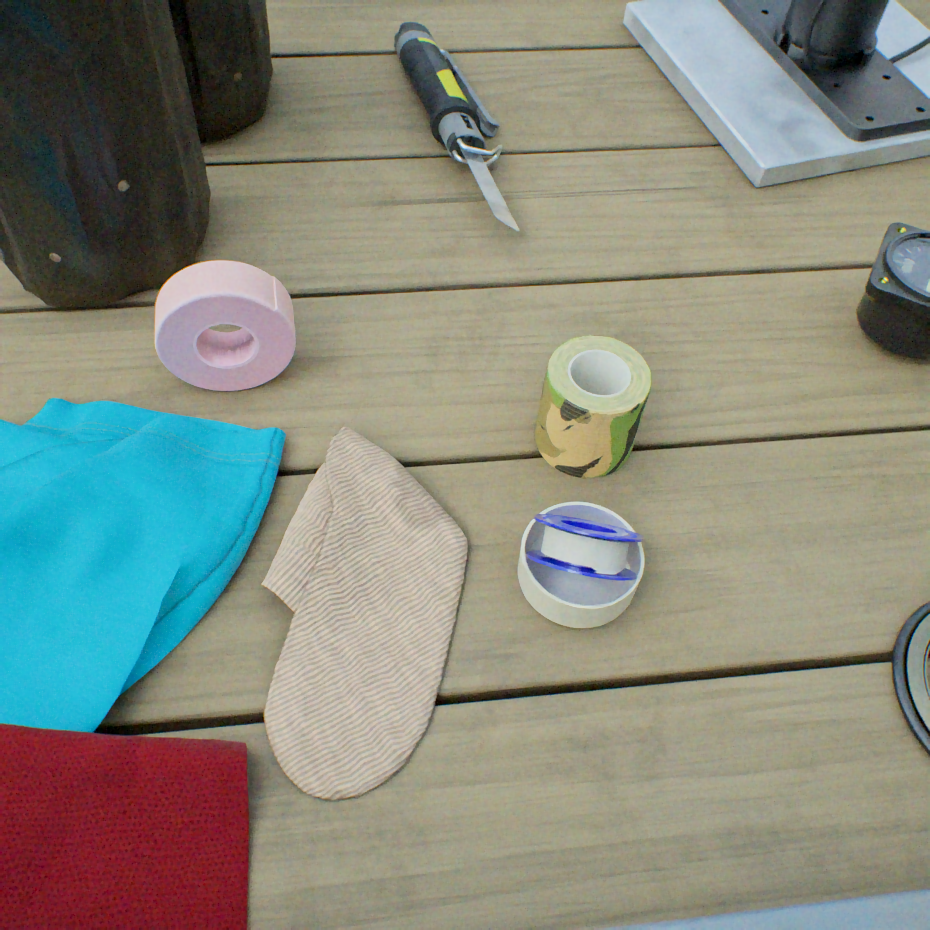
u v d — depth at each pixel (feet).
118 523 1.347
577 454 1.518
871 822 1.249
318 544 1.409
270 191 1.972
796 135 2.066
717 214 1.985
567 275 1.857
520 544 1.482
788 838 1.233
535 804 1.246
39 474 1.462
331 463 1.473
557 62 2.311
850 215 2.001
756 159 2.014
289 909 1.159
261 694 1.319
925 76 2.228
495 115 2.169
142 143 1.545
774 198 2.025
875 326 1.720
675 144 2.136
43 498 1.322
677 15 2.350
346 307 1.781
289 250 1.866
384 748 1.272
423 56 2.140
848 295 1.855
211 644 1.361
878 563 1.487
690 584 1.451
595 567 1.322
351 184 1.997
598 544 1.320
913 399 1.699
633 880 1.194
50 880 1.159
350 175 2.015
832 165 2.057
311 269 1.836
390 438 1.599
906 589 1.461
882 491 1.572
